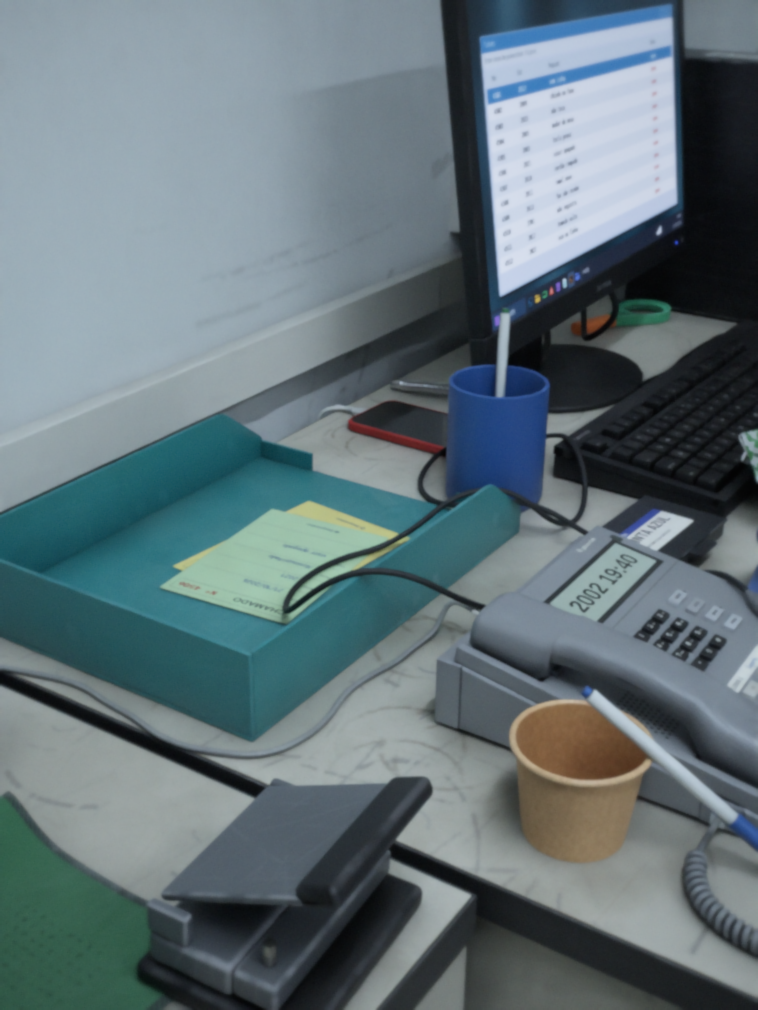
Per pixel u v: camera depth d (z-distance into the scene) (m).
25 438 0.953
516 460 1.015
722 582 0.847
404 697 0.798
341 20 1.187
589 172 1.214
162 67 1.008
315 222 1.228
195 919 0.578
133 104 0.992
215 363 1.120
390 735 0.762
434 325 1.469
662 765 0.645
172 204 1.055
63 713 0.780
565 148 1.164
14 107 0.897
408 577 0.814
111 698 0.794
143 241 1.037
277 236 1.184
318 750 0.748
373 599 0.835
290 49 1.135
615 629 0.781
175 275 1.079
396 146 1.315
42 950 0.599
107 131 0.976
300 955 0.562
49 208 0.946
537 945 0.659
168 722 0.772
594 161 1.222
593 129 1.212
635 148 1.305
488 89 1.030
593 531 0.881
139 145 1.008
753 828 0.644
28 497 0.970
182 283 1.089
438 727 0.770
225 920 0.578
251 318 1.180
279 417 1.255
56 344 0.984
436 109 1.362
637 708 0.725
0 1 0.866
